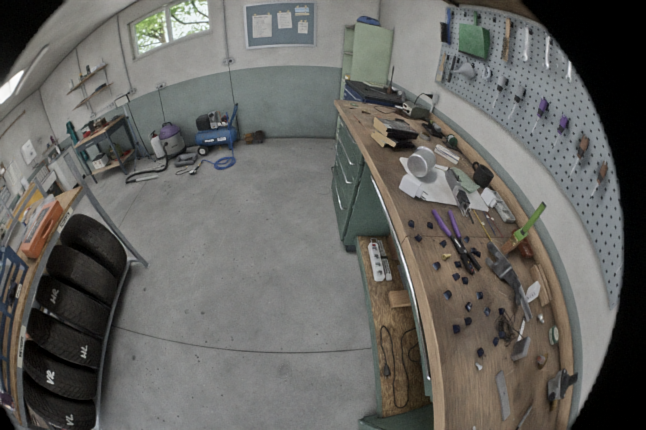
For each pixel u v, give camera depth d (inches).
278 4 45.84
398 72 51.71
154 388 36.25
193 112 87.98
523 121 13.68
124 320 46.27
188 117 89.86
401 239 19.96
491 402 8.19
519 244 17.45
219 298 52.21
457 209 21.58
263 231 65.45
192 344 44.50
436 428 9.09
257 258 59.58
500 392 8.27
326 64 71.20
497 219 20.87
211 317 49.03
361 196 43.27
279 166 87.05
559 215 10.84
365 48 51.66
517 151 17.87
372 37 47.16
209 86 77.63
